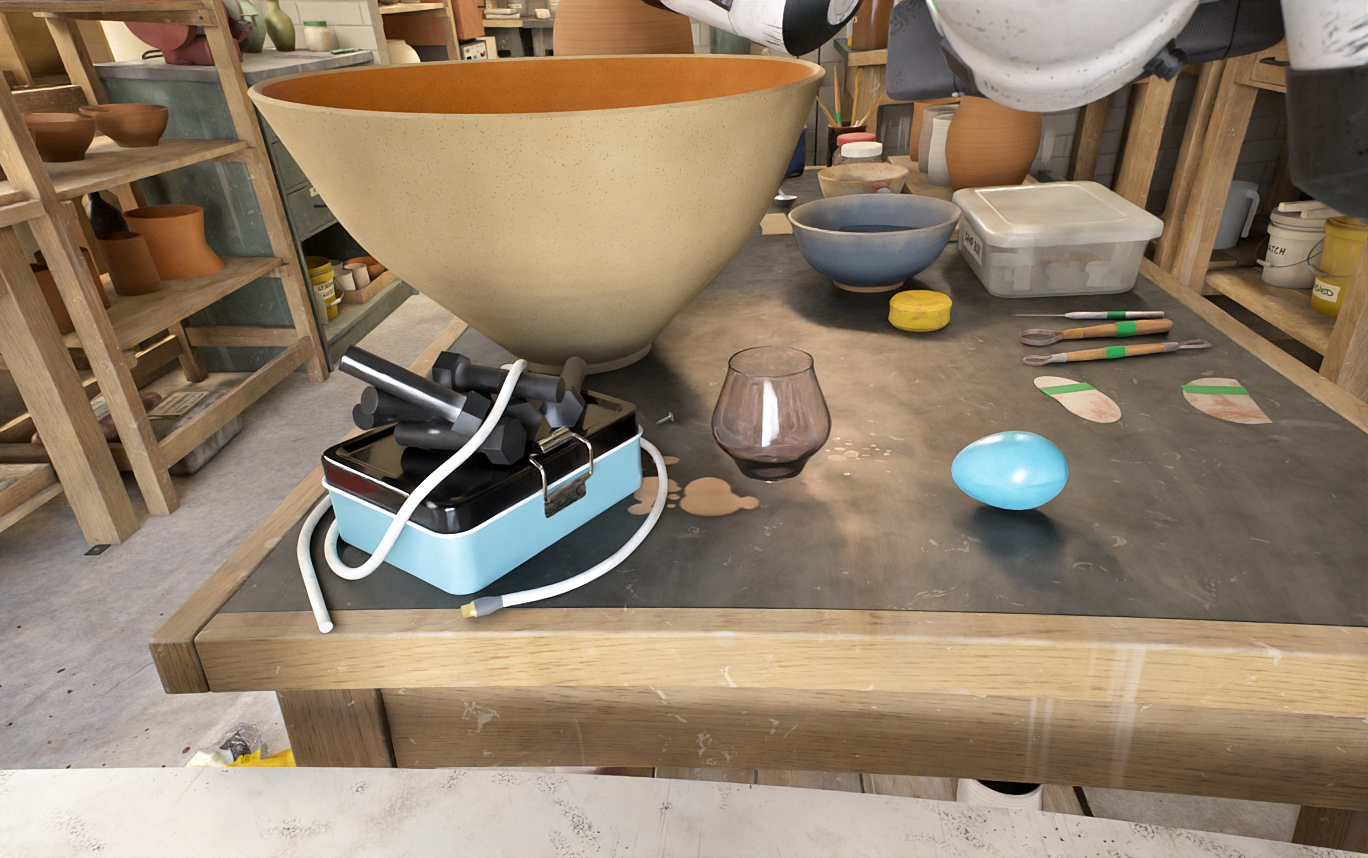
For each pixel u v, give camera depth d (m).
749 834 0.522
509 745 0.697
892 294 1.182
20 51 2.939
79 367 2.182
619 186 0.742
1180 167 3.005
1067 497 0.714
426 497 0.607
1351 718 0.631
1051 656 0.568
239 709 1.677
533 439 0.684
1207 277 2.968
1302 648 0.557
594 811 0.540
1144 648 0.561
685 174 0.761
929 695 0.650
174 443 2.323
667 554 0.662
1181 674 0.567
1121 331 1.001
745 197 0.835
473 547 0.615
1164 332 1.012
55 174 2.203
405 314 3.656
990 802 1.037
